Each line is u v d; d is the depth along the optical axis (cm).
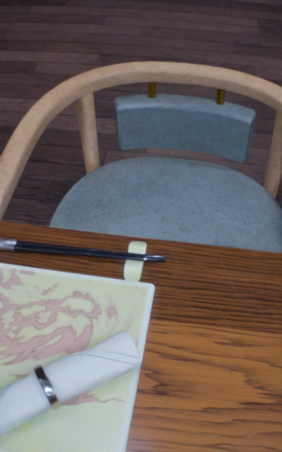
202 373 51.5
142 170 113.4
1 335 52.9
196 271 59.3
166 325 55.0
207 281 58.5
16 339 52.6
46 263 60.2
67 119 194.7
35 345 52.2
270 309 56.0
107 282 57.0
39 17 247.0
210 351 53.0
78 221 104.5
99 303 55.4
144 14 246.2
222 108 102.2
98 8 251.2
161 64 100.6
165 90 205.6
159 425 48.1
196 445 46.8
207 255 60.7
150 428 47.9
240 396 49.8
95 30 236.9
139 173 112.8
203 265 59.8
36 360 51.1
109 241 62.2
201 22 240.9
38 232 63.1
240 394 50.0
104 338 52.7
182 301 56.9
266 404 49.2
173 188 109.9
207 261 60.2
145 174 112.6
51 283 57.0
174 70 99.4
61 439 46.0
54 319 54.1
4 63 220.9
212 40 230.2
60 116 196.0
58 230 63.3
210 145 108.9
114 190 109.7
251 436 47.2
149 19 242.9
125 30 236.4
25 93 206.0
